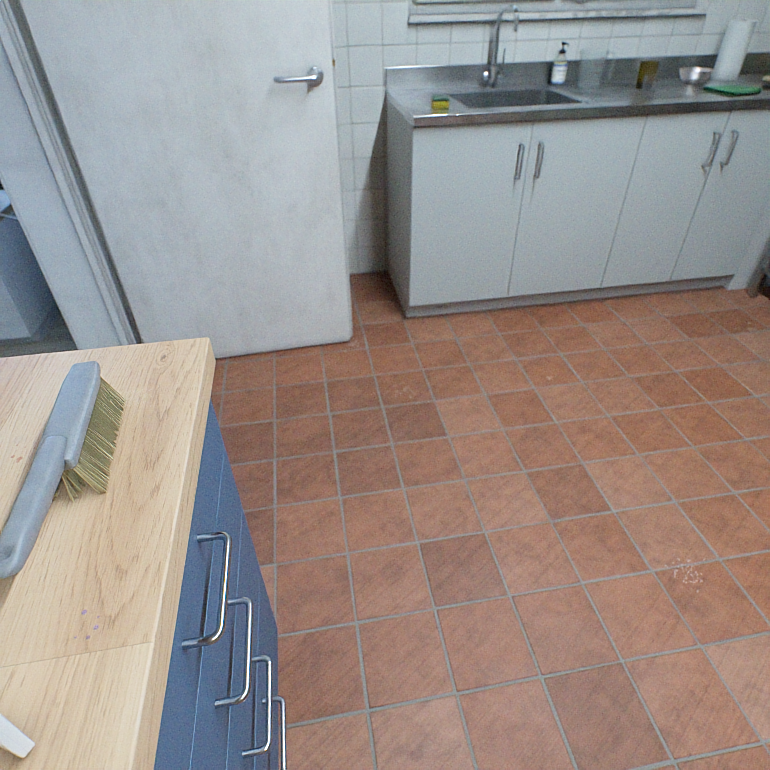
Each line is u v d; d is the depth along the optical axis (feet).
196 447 1.910
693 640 4.160
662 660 4.040
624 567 4.685
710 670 3.977
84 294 6.451
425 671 4.004
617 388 6.721
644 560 4.742
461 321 8.101
